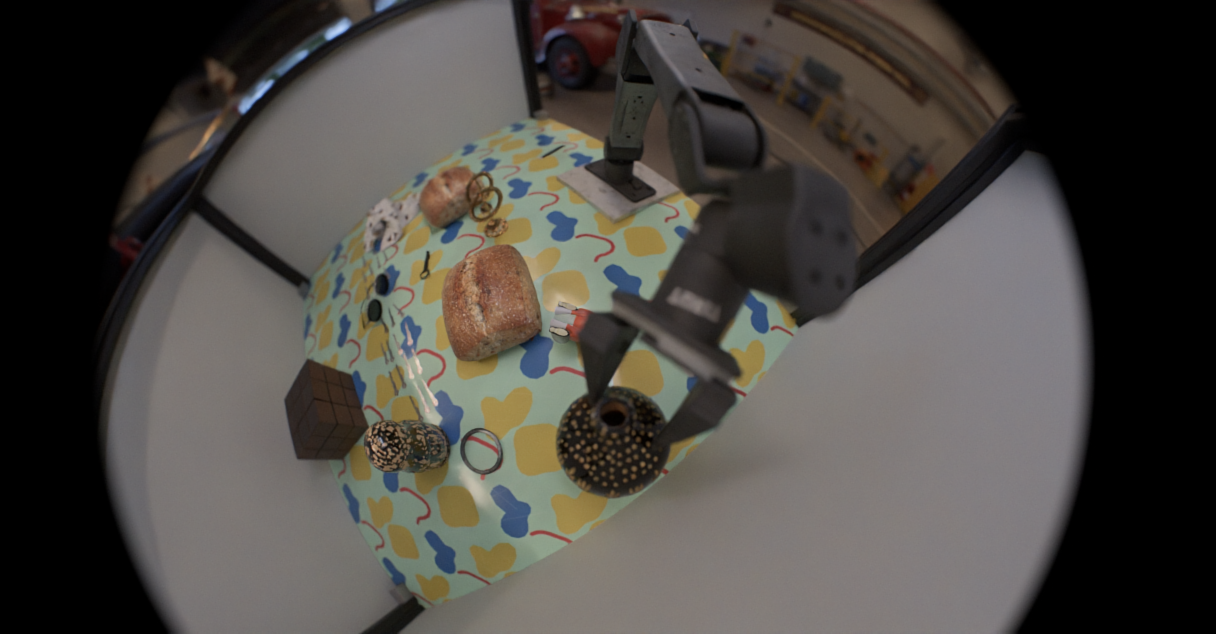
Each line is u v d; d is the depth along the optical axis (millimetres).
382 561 340
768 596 73
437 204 464
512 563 365
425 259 501
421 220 549
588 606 167
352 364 452
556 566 305
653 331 174
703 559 147
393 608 261
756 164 128
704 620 87
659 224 526
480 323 380
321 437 295
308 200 336
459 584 345
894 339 123
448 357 455
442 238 526
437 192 454
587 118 1923
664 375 446
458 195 476
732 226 115
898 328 123
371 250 529
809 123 2775
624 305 174
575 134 635
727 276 149
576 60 1678
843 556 56
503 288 384
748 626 63
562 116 1948
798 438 186
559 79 2108
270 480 180
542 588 250
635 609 133
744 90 2876
